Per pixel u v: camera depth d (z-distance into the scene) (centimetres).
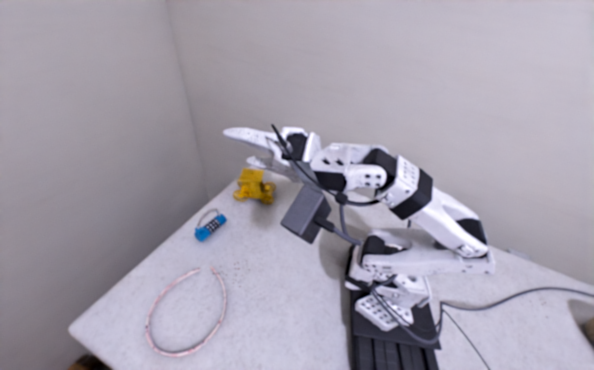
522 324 44.4
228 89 78.2
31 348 71.8
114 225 81.6
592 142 46.8
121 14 60.9
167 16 71.5
